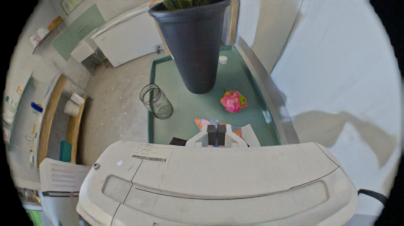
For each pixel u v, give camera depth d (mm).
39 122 405
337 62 119
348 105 116
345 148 126
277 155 67
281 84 356
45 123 499
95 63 2031
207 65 315
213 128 119
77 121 1168
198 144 96
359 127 88
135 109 1376
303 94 260
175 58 298
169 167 66
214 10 166
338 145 149
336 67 127
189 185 55
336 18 68
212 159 71
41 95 568
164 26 195
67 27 782
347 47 78
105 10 1076
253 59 499
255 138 377
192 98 455
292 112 327
